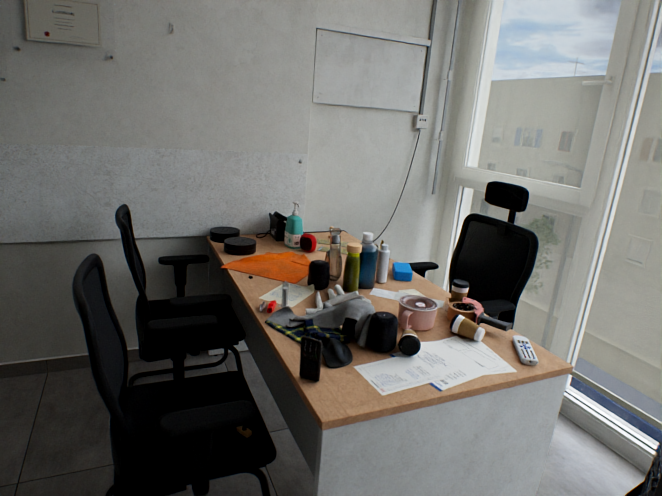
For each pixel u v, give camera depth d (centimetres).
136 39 210.8
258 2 227.0
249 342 205.7
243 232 257.5
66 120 209.3
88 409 212.7
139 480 119.2
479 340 146.7
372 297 179.1
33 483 168.6
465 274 252.0
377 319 134.4
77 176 216.0
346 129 274.8
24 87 199.1
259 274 194.3
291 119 251.5
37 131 206.0
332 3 249.3
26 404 212.3
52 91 203.7
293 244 234.2
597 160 211.3
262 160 249.6
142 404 147.7
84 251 229.1
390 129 286.5
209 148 238.7
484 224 244.9
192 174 237.1
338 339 138.5
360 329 140.9
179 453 128.0
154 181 230.6
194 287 257.9
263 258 212.3
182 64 221.8
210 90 230.4
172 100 224.8
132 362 254.8
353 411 108.2
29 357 233.4
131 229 214.7
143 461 124.2
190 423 111.9
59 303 231.6
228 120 238.3
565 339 234.0
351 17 255.8
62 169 212.6
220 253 219.3
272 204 259.4
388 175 295.8
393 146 291.0
